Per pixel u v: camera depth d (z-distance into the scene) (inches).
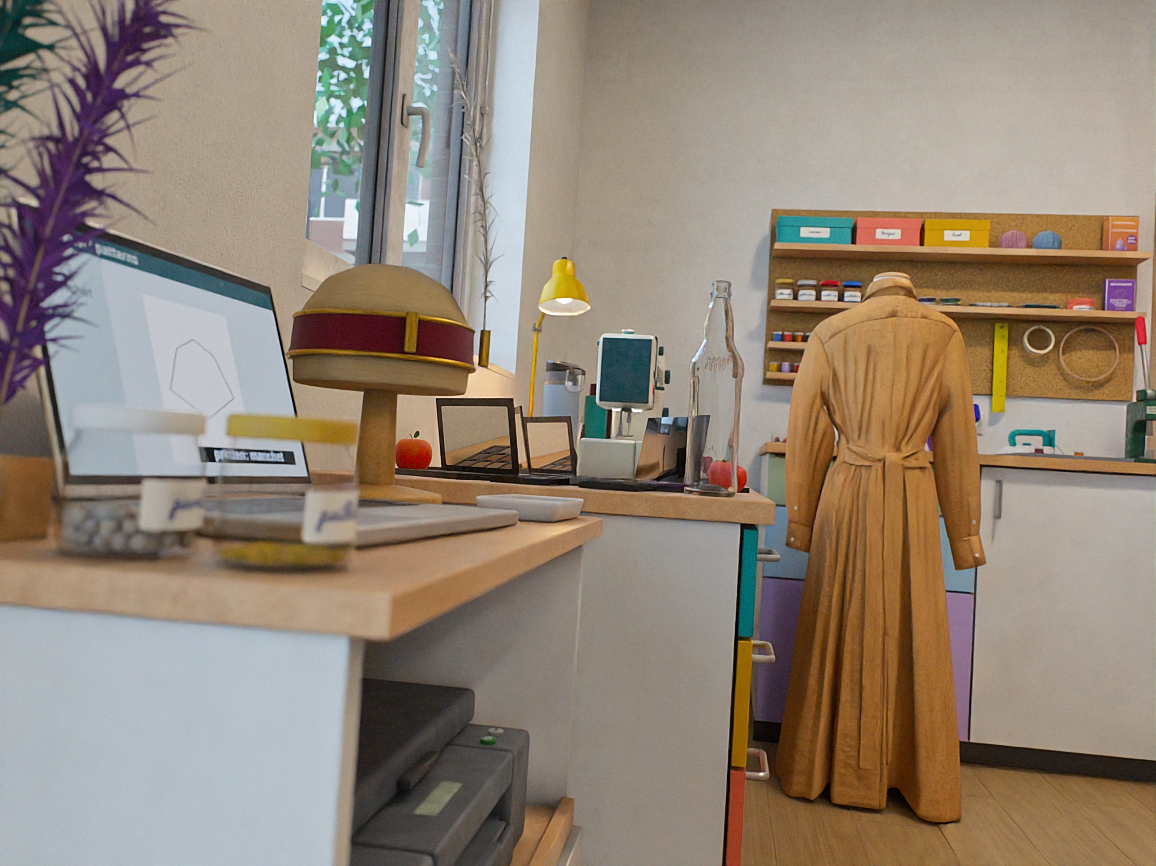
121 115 20.95
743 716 43.78
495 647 42.30
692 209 130.20
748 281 128.53
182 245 38.91
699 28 131.39
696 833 43.75
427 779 30.88
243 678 16.09
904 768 87.49
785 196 128.38
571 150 126.33
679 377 129.25
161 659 16.33
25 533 20.00
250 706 16.04
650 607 44.61
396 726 31.85
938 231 120.33
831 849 77.15
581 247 132.26
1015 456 101.62
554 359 122.38
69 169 20.20
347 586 16.13
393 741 30.17
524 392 105.52
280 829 15.85
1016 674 101.36
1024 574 101.77
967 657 102.19
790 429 95.27
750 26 130.33
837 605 89.71
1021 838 82.20
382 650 43.08
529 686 41.98
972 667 102.30
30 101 30.20
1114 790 97.30
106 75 19.78
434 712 33.88
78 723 16.50
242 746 16.02
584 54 132.31
